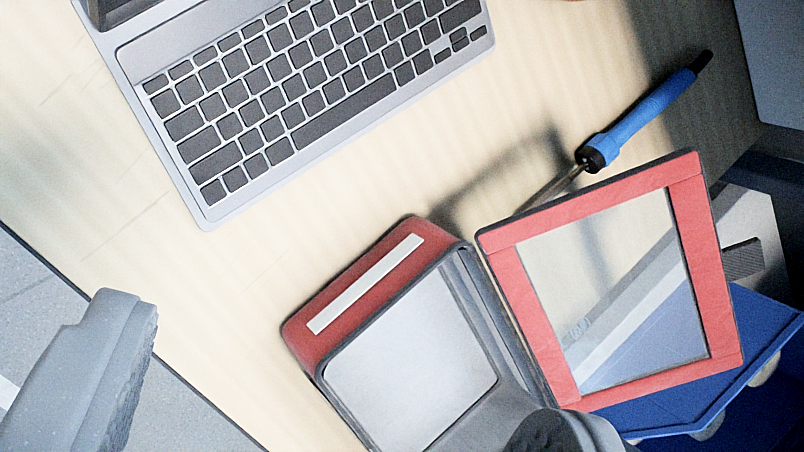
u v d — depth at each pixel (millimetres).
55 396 96
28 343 1345
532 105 556
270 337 517
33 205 406
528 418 141
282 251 496
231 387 516
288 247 497
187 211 451
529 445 137
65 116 397
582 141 596
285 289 508
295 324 501
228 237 472
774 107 671
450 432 635
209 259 471
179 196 445
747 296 760
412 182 528
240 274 486
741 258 487
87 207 420
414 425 616
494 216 579
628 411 742
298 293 515
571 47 554
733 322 525
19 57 375
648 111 592
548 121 570
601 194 451
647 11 578
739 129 692
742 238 838
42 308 1334
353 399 571
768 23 607
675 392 730
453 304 585
